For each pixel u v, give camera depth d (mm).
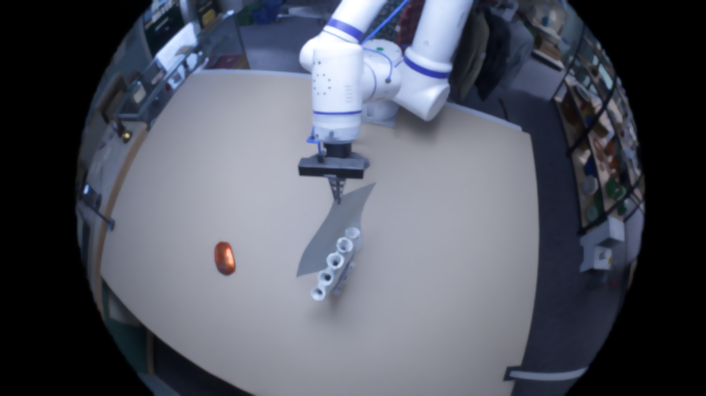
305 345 717
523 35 1308
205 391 1241
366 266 832
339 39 576
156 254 802
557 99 2496
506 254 852
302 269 758
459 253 854
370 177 966
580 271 1676
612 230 1327
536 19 2557
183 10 2407
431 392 650
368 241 867
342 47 439
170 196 910
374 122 1055
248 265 816
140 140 1113
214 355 670
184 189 925
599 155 1679
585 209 1846
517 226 898
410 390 657
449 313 768
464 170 992
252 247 843
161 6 1806
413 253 853
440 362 697
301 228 878
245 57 2041
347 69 460
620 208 1380
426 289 803
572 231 1858
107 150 1020
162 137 1043
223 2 3100
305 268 764
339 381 670
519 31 1310
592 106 1774
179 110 1117
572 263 1728
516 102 2496
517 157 1035
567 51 2908
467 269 830
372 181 959
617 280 1580
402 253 852
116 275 730
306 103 1115
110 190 904
